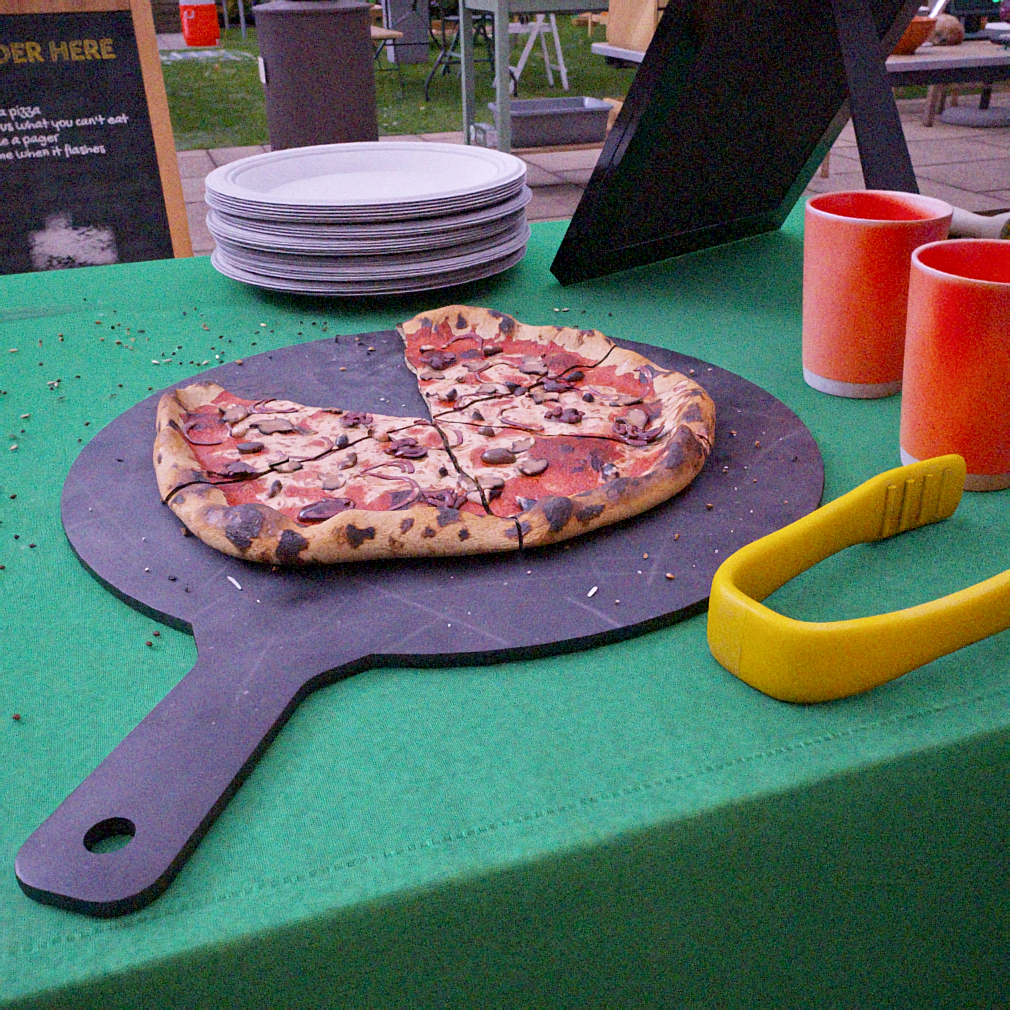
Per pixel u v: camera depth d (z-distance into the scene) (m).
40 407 0.632
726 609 0.379
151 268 0.903
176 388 0.634
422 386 0.616
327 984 0.311
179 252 2.598
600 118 4.638
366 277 0.755
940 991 0.443
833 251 0.583
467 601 0.423
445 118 6.798
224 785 0.333
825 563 0.459
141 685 0.391
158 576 0.444
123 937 0.291
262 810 0.333
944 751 0.358
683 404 0.545
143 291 0.843
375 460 0.530
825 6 0.743
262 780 0.345
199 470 0.511
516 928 0.328
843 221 0.571
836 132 0.898
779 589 0.441
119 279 0.875
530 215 4.346
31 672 0.399
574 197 4.641
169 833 0.315
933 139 5.804
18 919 0.297
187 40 12.144
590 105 4.848
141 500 0.506
